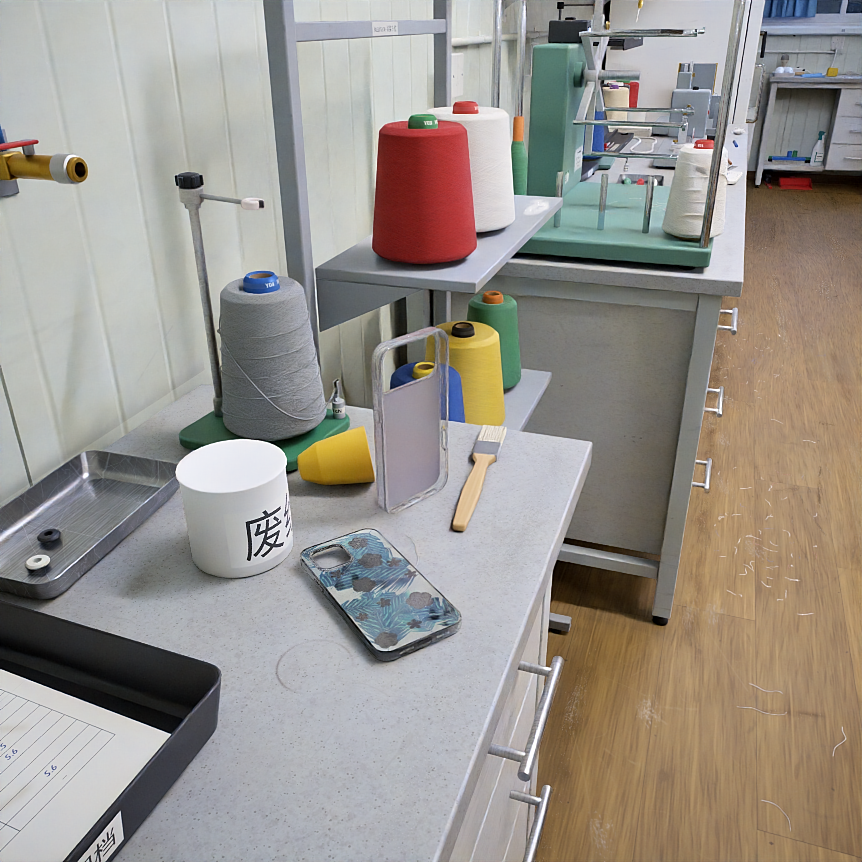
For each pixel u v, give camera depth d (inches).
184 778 19.52
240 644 23.68
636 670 66.39
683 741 59.87
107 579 26.48
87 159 32.39
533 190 71.20
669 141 107.00
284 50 34.09
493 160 42.81
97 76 32.25
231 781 19.43
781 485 92.27
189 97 37.85
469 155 42.31
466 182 38.15
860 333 135.91
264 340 31.24
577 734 60.52
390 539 28.39
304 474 30.93
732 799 55.41
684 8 132.84
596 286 60.02
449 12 51.74
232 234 42.85
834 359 125.78
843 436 102.86
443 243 38.15
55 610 25.11
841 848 52.10
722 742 59.76
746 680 65.30
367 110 56.31
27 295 30.55
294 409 32.64
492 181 43.16
